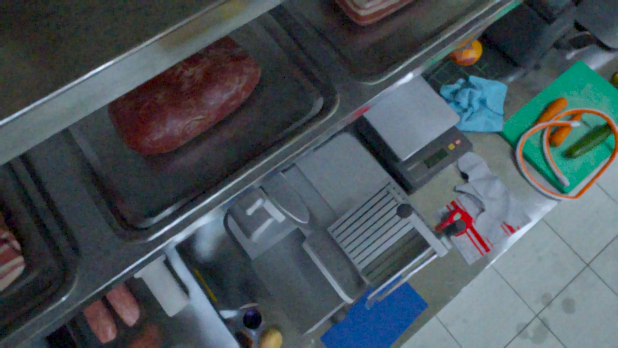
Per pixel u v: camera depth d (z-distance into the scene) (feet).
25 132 0.685
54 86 0.665
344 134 4.101
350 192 3.886
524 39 4.496
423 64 1.883
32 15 0.713
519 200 4.211
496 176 4.238
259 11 0.830
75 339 2.461
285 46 1.831
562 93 4.629
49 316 1.449
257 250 3.666
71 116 0.724
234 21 0.804
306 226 3.253
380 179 3.941
